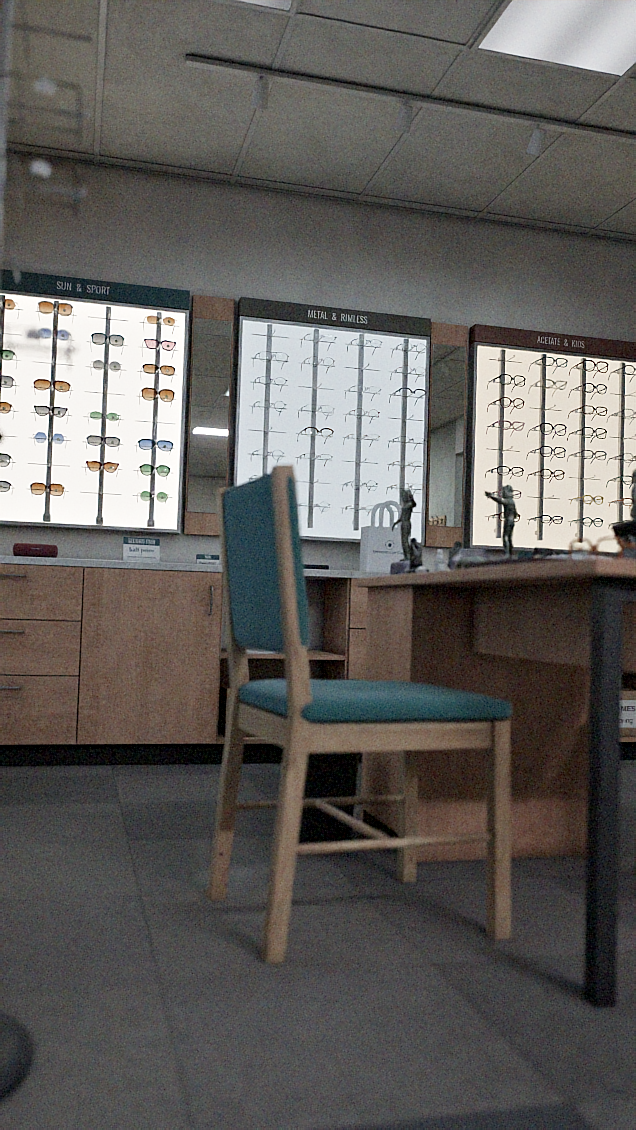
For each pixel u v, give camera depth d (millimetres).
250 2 3027
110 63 3413
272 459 4291
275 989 1605
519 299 4702
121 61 3398
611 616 1604
